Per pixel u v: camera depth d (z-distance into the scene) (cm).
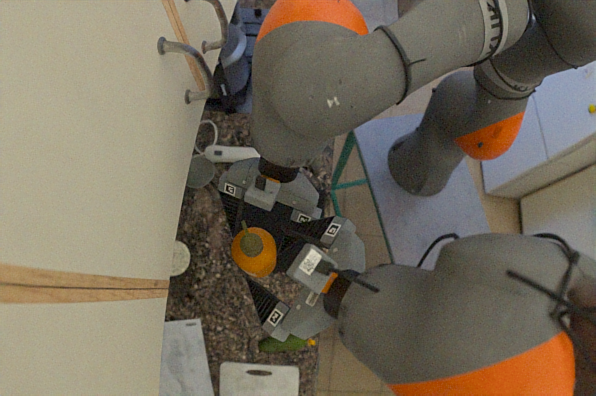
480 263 16.4
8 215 12.3
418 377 16.9
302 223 43.0
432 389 15.8
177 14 29.4
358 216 190.0
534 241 16.8
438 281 19.1
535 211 169.9
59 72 14.8
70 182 17.9
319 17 24.7
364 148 101.8
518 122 53.6
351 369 165.2
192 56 28.9
